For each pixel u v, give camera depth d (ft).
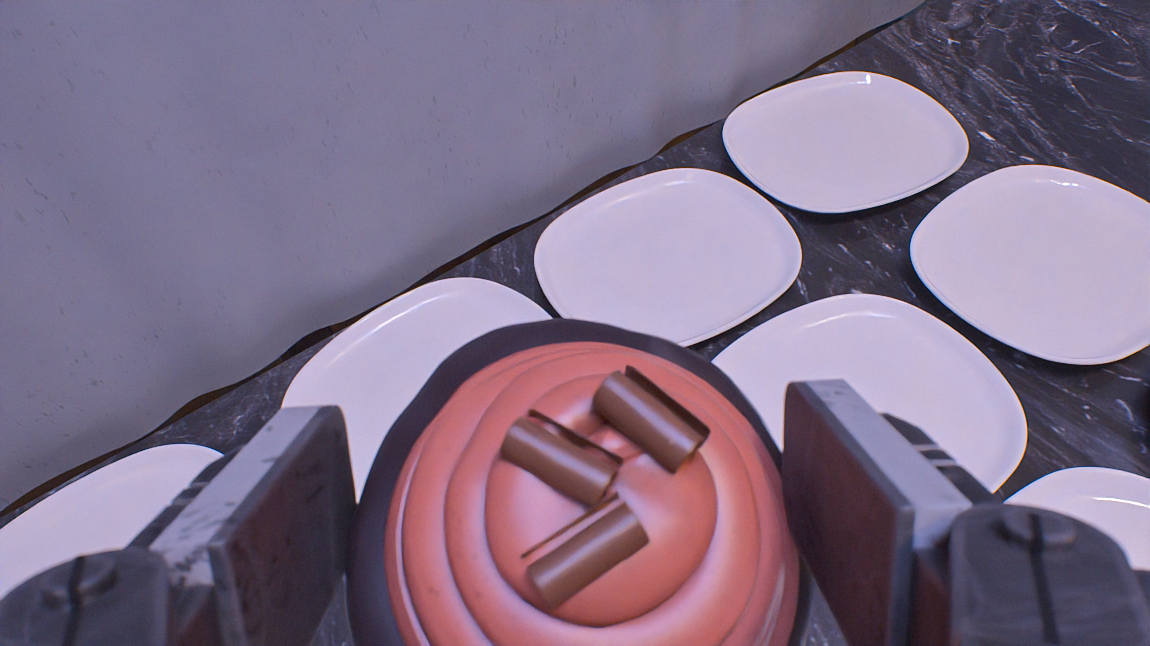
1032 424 1.649
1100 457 1.591
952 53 2.528
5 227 1.349
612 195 2.121
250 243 1.687
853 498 0.263
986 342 1.792
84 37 1.250
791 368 1.750
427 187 1.879
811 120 2.315
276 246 1.731
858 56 2.554
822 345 1.784
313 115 1.562
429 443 0.316
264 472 0.270
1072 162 2.159
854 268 1.964
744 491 0.292
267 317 1.820
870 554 0.250
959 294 1.850
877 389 1.700
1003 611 0.175
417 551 0.292
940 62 2.501
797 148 2.237
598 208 2.107
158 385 1.750
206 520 0.239
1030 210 2.015
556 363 0.317
